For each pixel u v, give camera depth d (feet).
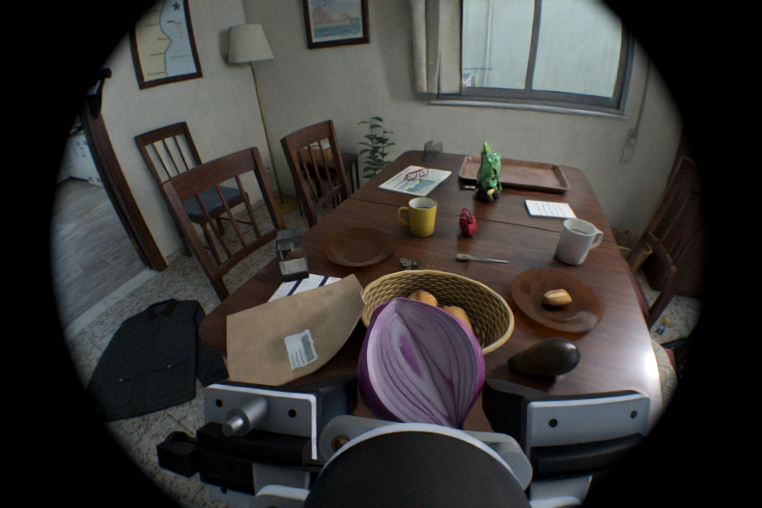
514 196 3.440
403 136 7.224
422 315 0.535
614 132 5.258
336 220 3.120
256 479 0.243
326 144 7.739
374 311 0.578
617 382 1.420
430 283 1.971
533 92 5.727
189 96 6.364
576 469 0.235
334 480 0.169
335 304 1.984
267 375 1.591
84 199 11.480
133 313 5.412
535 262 2.359
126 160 5.406
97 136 4.727
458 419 0.449
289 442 0.284
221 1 6.315
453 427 0.445
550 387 1.452
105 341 4.767
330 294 2.101
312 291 2.152
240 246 7.383
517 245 2.577
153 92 5.563
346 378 0.510
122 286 6.150
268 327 1.874
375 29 6.111
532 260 2.383
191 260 6.942
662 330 4.309
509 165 4.343
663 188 5.303
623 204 5.864
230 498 0.299
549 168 4.166
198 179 2.971
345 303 1.924
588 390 1.409
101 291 6.004
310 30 6.601
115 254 7.341
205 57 6.448
